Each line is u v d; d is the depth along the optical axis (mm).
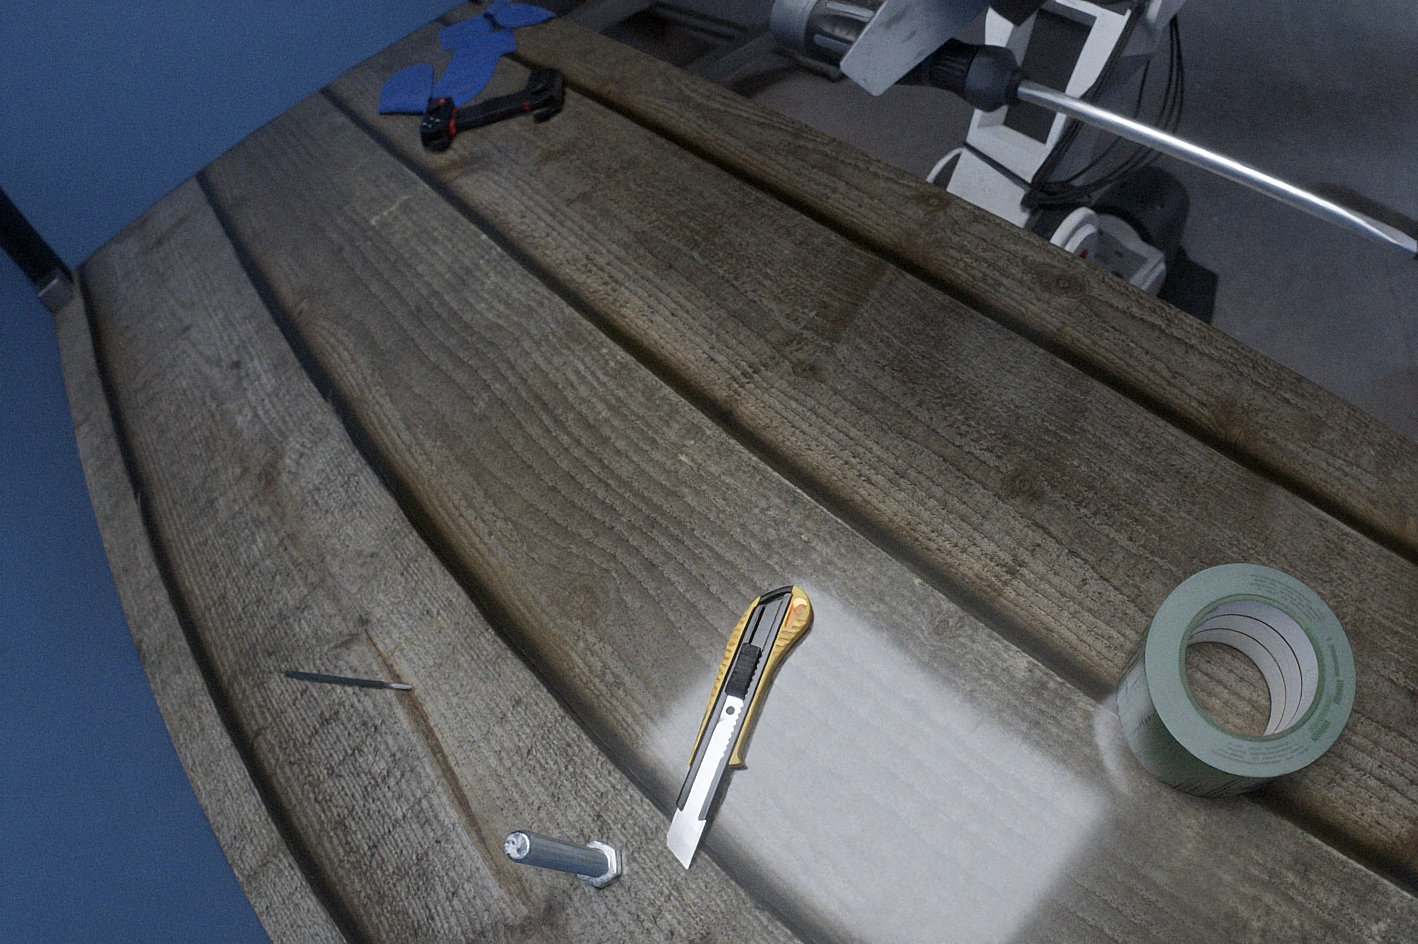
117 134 719
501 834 394
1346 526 509
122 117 716
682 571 504
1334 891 365
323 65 923
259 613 473
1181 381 591
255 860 365
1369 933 347
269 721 424
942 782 420
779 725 442
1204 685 449
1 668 279
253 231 746
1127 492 534
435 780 411
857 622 482
